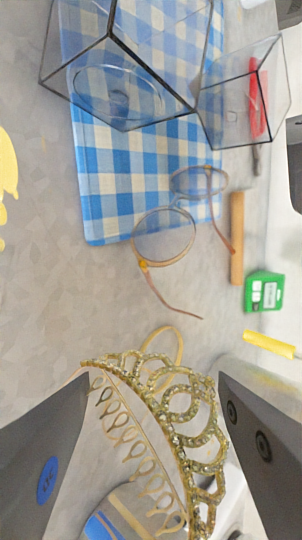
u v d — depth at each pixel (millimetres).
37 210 185
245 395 92
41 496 74
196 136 305
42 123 179
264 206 504
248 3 337
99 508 271
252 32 375
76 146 197
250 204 440
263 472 76
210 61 304
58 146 190
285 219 509
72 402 94
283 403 353
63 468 87
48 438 78
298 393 358
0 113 159
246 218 432
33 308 194
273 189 511
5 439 69
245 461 87
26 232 182
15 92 163
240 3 341
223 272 415
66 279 211
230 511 434
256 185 462
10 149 166
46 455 77
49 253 197
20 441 68
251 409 83
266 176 491
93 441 258
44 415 80
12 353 186
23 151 172
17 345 188
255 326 567
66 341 219
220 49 315
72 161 199
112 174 224
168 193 282
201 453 457
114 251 244
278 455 69
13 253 177
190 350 374
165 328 310
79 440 245
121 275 255
